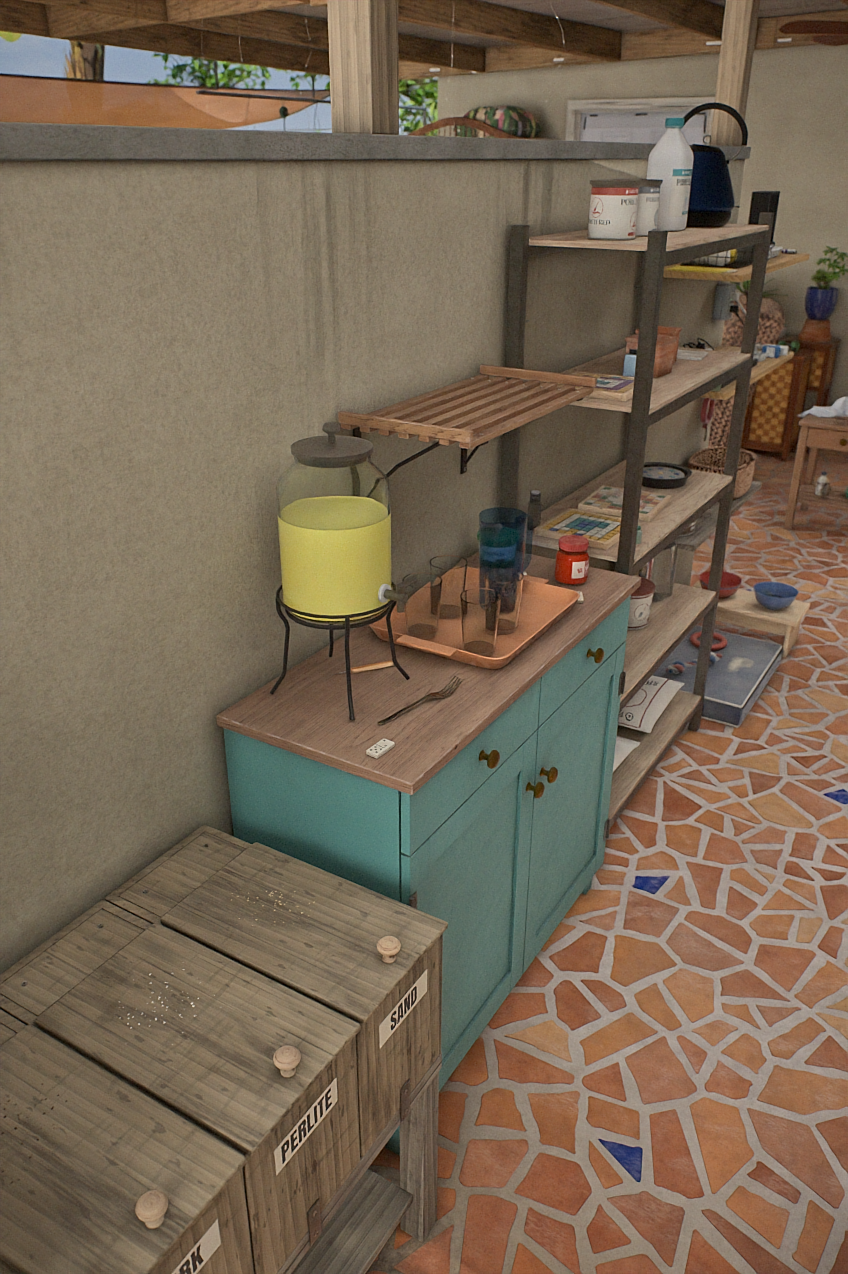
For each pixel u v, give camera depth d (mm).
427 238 1959
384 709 1743
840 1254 1794
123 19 4813
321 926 1510
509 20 5332
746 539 5144
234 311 1551
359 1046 1377
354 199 1738
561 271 2505
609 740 2430
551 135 7022
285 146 1545
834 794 3089
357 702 1765
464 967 1973
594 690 2241
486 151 2048
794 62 6102
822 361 6415
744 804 3042
